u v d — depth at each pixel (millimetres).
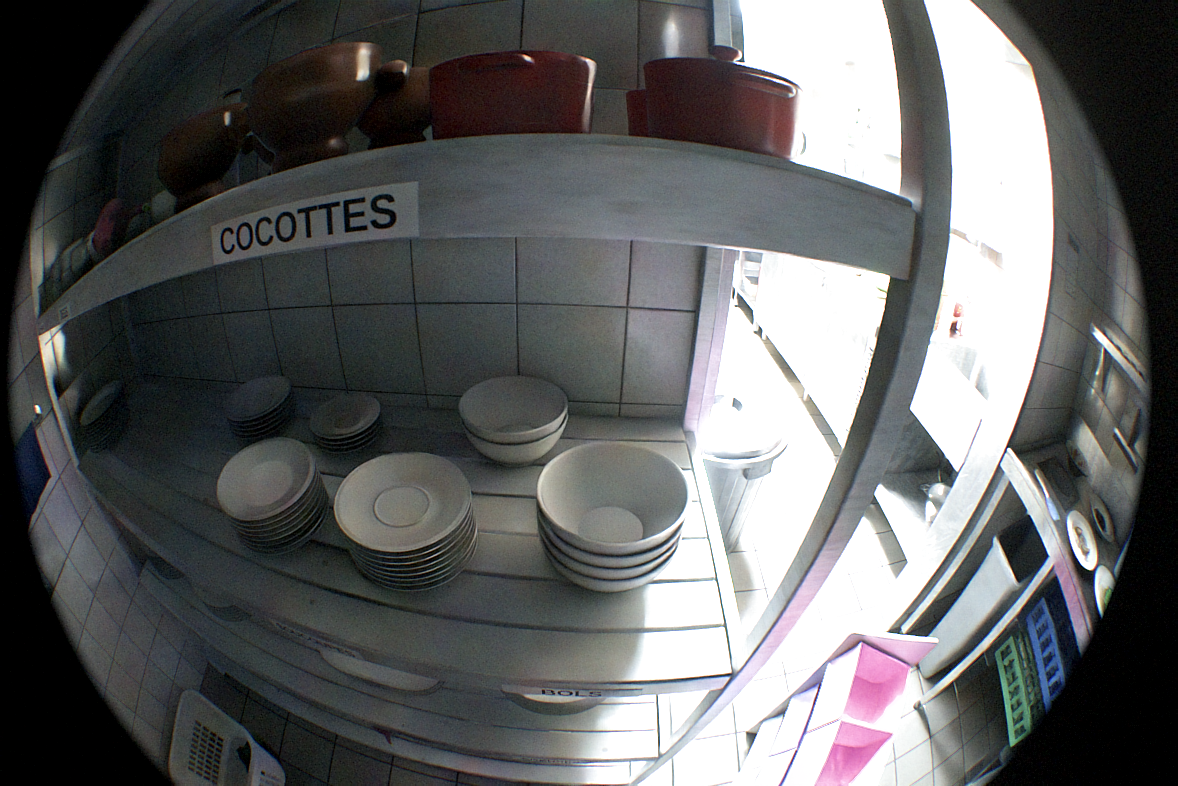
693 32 448
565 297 644
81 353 429
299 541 429
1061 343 590
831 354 2220
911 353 178
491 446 549
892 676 617
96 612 259
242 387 647
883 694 594
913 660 586
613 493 470
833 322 2203
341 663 603
